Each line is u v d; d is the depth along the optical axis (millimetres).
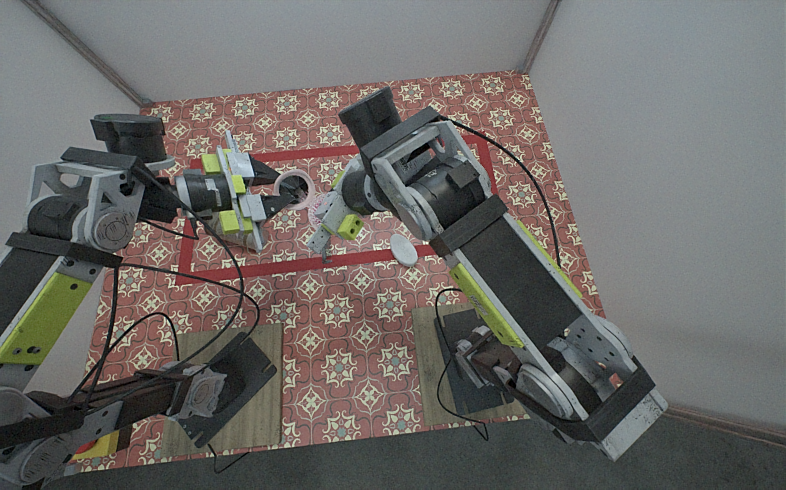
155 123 362
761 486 1225
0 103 585
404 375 679
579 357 292
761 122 386
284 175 507
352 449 1279
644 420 230
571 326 273
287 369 685
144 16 706
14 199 592
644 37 539
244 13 723
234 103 931
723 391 467
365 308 727
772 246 388
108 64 806
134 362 693
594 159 698
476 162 267
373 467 1257
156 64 820
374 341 703
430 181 261
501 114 909
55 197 318
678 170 502
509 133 886
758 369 418
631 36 565
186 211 417
